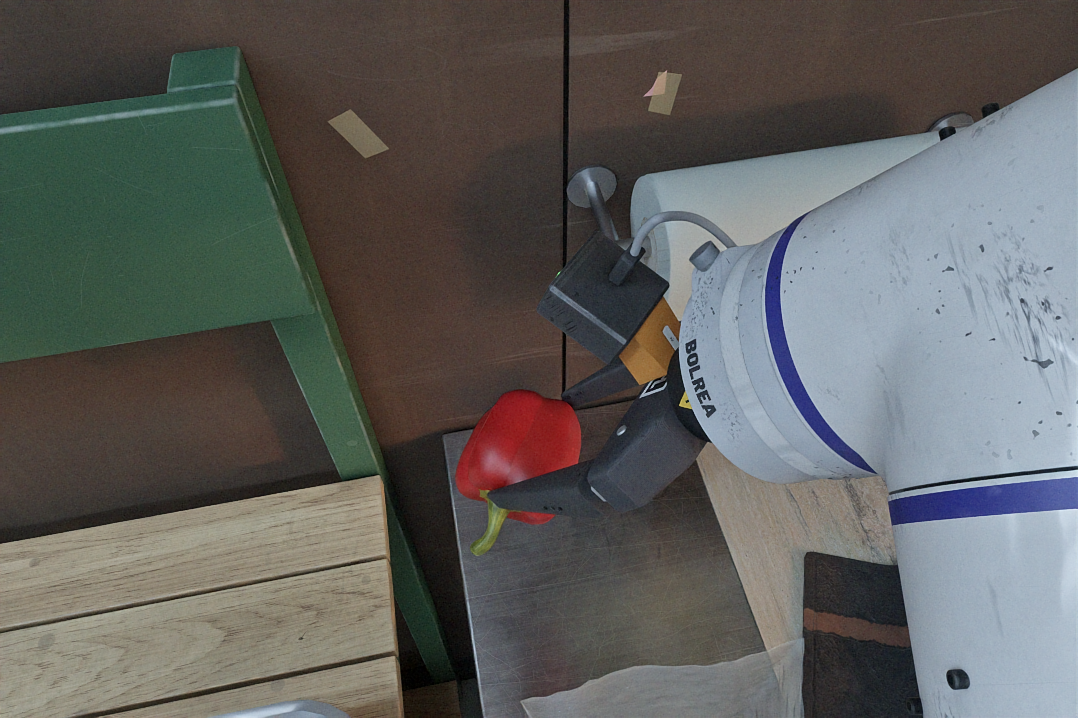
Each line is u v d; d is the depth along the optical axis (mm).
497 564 740
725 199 524
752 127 599
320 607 707
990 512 189
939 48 576
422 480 910
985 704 187
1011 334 191
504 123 552
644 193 556
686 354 298
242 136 450
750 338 266
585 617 707
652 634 697
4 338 533
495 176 587
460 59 508
